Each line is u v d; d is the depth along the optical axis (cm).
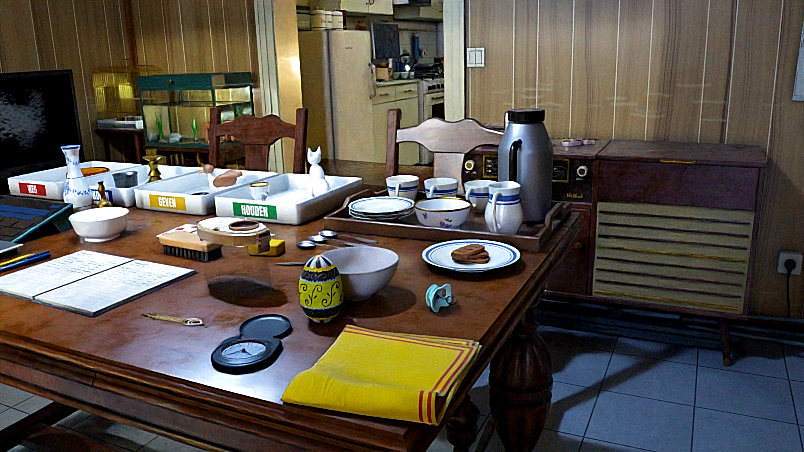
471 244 113.5
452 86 290.0
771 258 251.6
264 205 141.5
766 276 254.0
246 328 87.1
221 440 83.1
